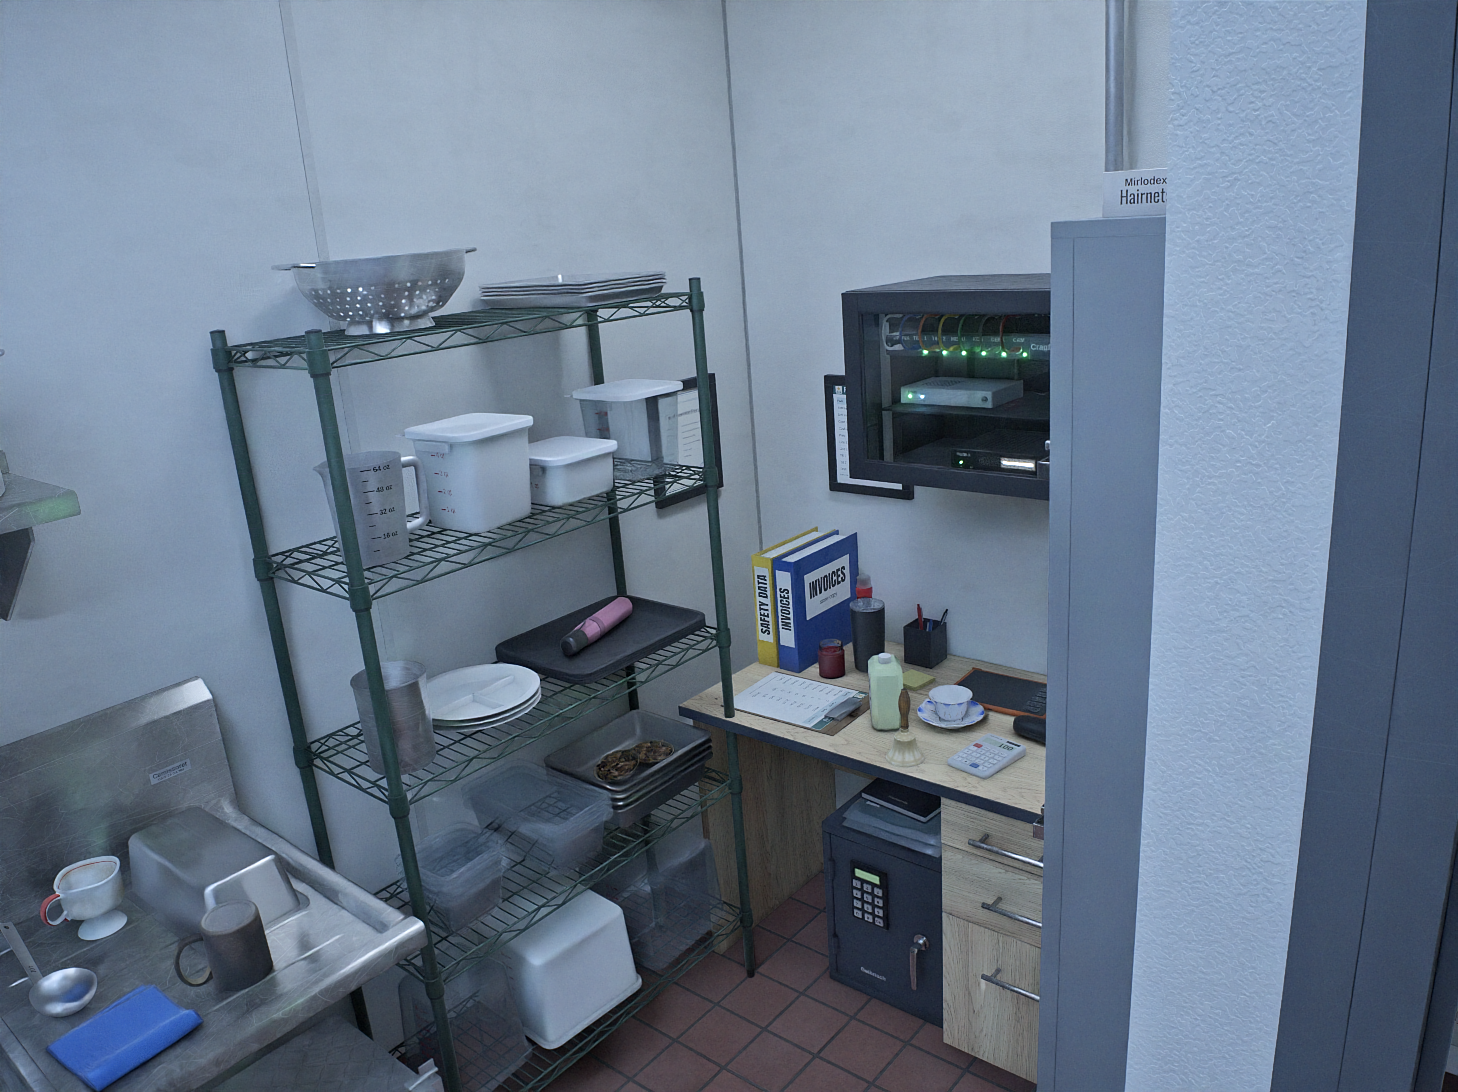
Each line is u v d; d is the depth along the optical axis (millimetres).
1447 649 482
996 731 2349
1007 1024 2242
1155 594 571
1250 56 473
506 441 1967
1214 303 512
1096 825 1477
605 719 2699
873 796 2523
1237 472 527
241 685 1944
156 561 1798
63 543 1679
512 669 2204
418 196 2099
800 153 2670
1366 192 455
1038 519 2521
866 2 2447
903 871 2443
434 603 2255
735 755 2541
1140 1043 650
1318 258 478
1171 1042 636
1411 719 500
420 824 2295
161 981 1483
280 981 1471
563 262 2406
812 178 2668
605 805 2353
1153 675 583
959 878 2221
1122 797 1440
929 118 2427
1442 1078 569
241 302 1855
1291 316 492
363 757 2166
